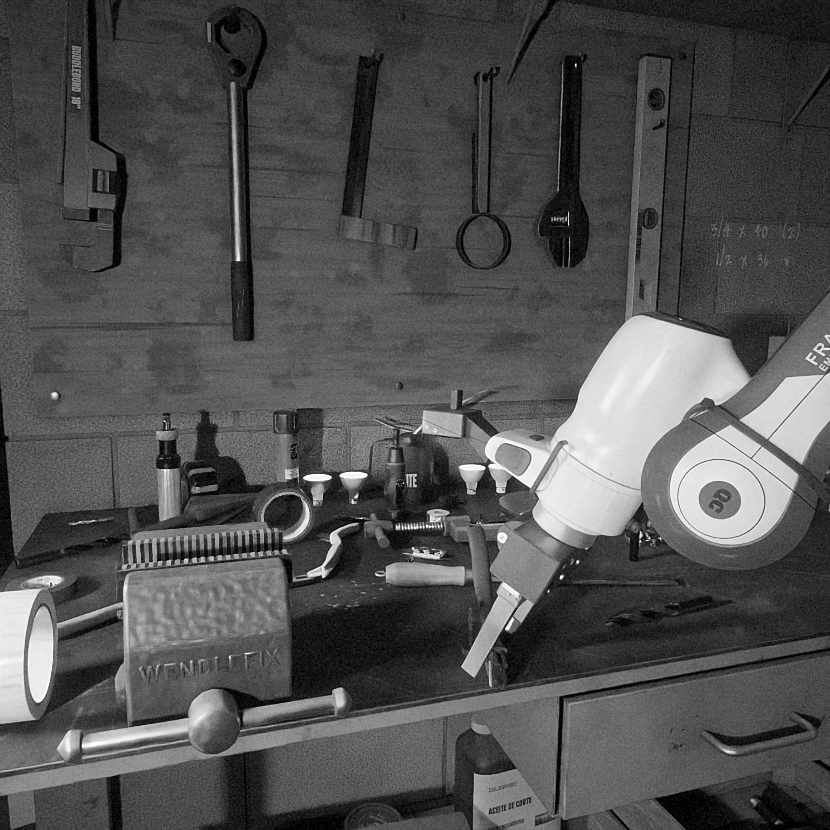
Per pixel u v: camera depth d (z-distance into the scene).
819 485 0.407
